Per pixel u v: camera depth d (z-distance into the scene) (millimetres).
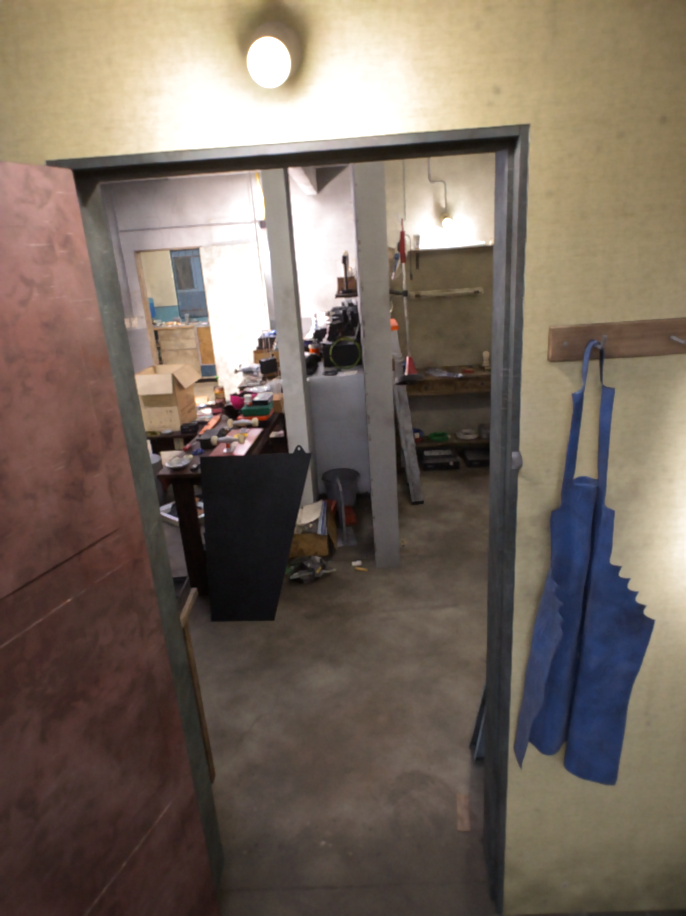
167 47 1035
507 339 1239
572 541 1281
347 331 5265
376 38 1027
